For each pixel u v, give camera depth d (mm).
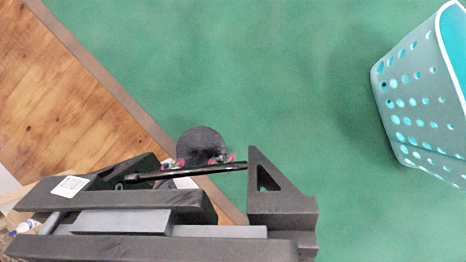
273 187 102
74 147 1136
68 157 1149
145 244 58
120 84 275
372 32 231
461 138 149
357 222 262
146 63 267
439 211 248
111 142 1105
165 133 279
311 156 258
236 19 247
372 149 248
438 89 154
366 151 249
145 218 68
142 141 1083
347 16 232
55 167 1167
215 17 249
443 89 150
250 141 264
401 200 252
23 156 1183
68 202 77
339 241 268
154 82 269
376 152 248
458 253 252
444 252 254
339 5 232
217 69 257
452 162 168
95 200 75
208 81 261
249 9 244
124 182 98
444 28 176
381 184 252
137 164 115
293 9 238
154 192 73
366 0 228
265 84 253
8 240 1018
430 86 160
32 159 1178
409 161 243
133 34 264
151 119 279
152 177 99
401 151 228
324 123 251
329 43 238
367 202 257
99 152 1122
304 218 84
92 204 74
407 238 257
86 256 59
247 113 260
